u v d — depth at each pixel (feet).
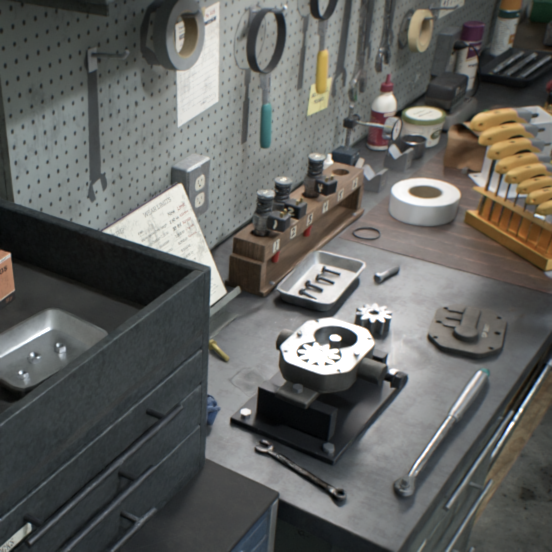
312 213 6.575
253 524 4.130
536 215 6.512
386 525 4.497
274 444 5.036
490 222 6.856
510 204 6.656
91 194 5.409
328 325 5.277
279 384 5.424
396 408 5.245
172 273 3.873
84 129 5.148
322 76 6.889
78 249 4.184
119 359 3.447
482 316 5.918
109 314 4.039
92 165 5.320
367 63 7.957
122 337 3.409
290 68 6.864
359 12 7.478
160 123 5.735
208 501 4.245
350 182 6.950
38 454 3.223
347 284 6.223
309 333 5.217
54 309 3.923
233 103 6.371
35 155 4.889
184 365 3.881
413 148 8.064
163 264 3.882
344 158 7.876
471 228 6.989
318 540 5.082
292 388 5.000
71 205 5.290
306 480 4.787
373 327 5.845
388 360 5.637
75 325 3.862
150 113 5.611
